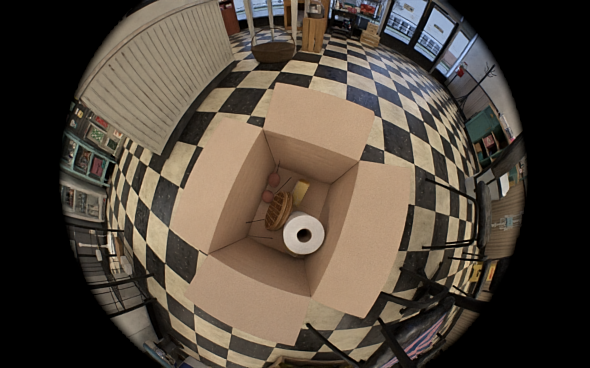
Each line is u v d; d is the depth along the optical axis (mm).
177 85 536
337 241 275
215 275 224
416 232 546
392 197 252
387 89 920
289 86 307
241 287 222
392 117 798
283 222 447
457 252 418
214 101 847
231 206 338
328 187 637
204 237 269
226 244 365
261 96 836
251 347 305
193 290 170
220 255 289
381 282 179
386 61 1210
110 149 588
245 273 259
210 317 382
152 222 558
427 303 110
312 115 323
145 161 706
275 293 229
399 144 724
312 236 359
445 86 1343
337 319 410
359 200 290
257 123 758
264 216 598
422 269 427
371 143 718
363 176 309
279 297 222
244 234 525
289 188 637
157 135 545
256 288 230
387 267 190
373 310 406
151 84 335
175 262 493
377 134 741
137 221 544
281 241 563
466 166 687
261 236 569
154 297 331
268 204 617
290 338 135
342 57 1090
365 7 786
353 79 928
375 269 202
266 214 576
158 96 432
